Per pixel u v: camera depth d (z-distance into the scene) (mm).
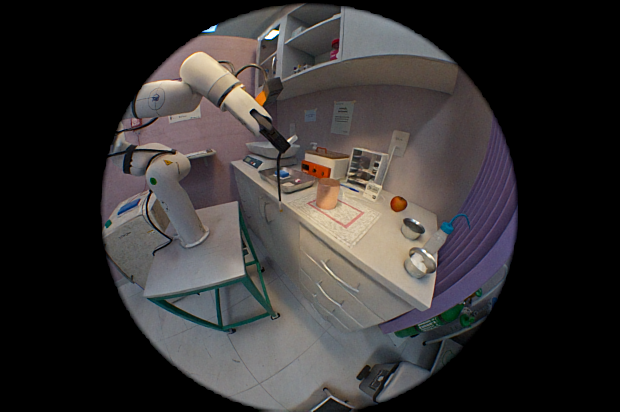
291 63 522
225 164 1025
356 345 602
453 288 193
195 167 847
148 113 95
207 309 695
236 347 527
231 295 841
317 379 412
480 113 172
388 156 537
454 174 375
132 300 392
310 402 259
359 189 630
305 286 724
